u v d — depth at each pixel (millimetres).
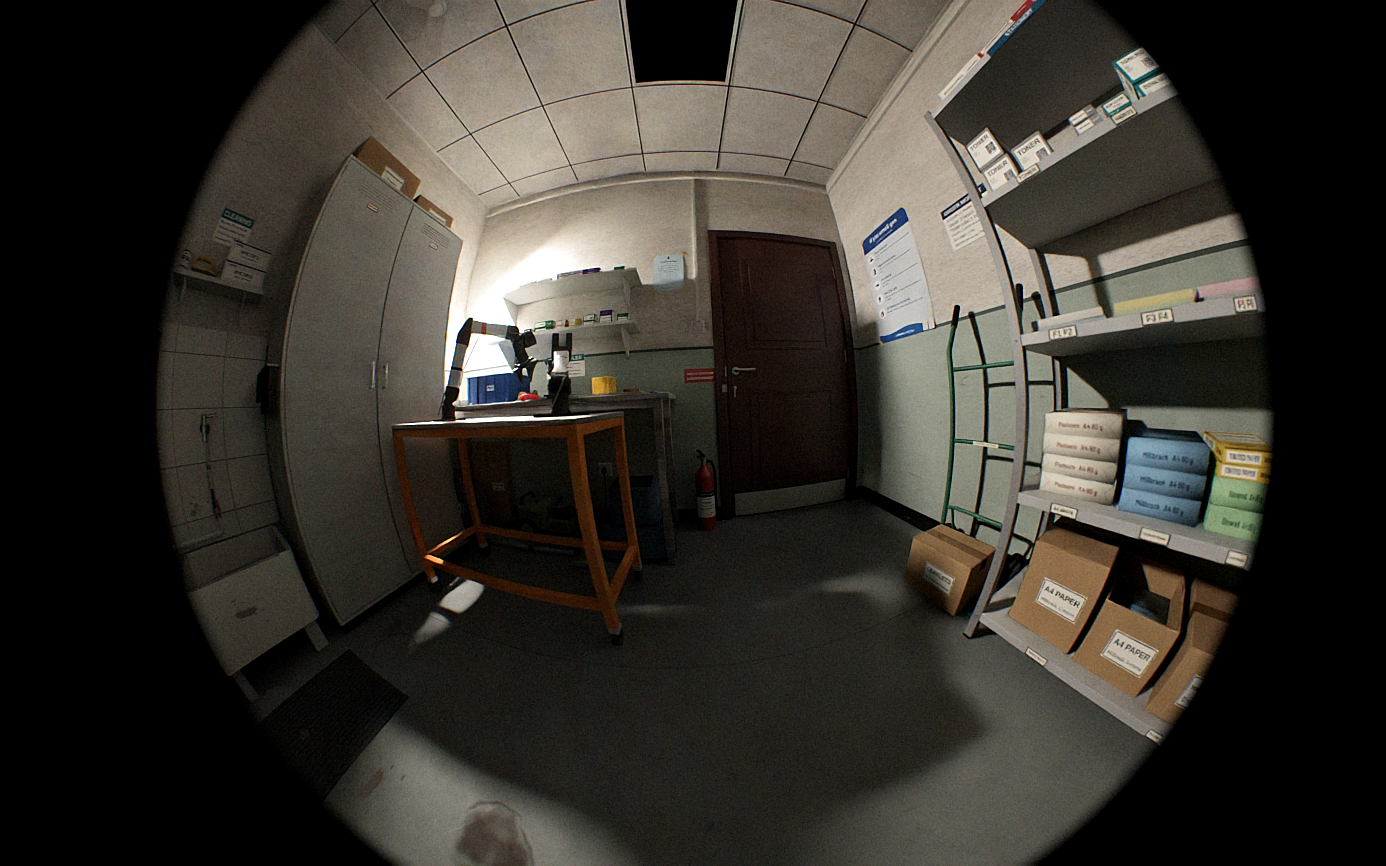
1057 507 255
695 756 263
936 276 967
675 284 1668
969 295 794
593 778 169
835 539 1277
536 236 1560
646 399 1157
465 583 730
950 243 816
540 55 421
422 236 649
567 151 1211
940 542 695
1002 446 583
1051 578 234
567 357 978
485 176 1128
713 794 165
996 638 328
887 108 763
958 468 937
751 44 562
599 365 1636
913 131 709
